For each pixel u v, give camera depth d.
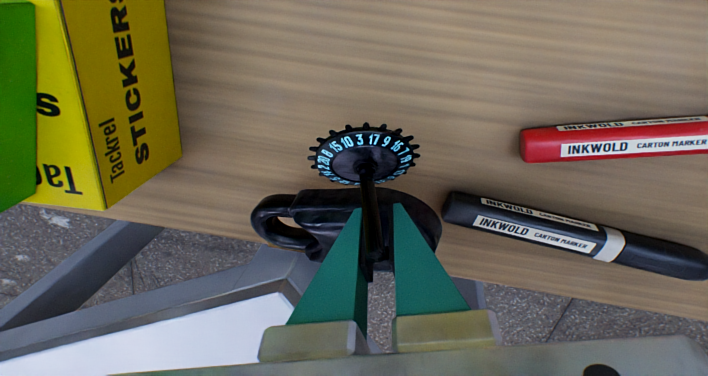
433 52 0.216
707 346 1.353
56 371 0.335
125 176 0.213
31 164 0.190
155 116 0.229
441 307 0.125
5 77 0.159
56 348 0.323
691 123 0.206
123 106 0.203
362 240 0.157
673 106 0.215
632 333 1.366
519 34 0.207
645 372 0.090
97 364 0.325
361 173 0.170
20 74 0.164
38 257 1.524
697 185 0.233
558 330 1.398
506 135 0.232
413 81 0.224
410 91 0.227
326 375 0.104
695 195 0.236
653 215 0.245
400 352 0.106
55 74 0.171
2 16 0.148
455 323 0.118
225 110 0.245
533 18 0.203
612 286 0.272
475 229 0.264
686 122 0.207
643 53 0.205
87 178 0.195
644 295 0.272
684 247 0.245
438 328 0.118
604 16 0.199
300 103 0.238
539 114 0.225
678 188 0.235
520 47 0.210
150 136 0.228
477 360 0.099
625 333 1.369
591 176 0.238
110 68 0.190
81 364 0.327
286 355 0.121
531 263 0.271
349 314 0.130
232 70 0.233
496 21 0.206
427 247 0.146
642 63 0.207
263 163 0.259
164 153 0.243
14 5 0.151
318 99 0.235
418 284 0.134
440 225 0.203
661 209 0.243
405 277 0.137
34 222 1.445
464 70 0.218
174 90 0.243
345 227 0.164
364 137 0.165
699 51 0.202
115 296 1.576
